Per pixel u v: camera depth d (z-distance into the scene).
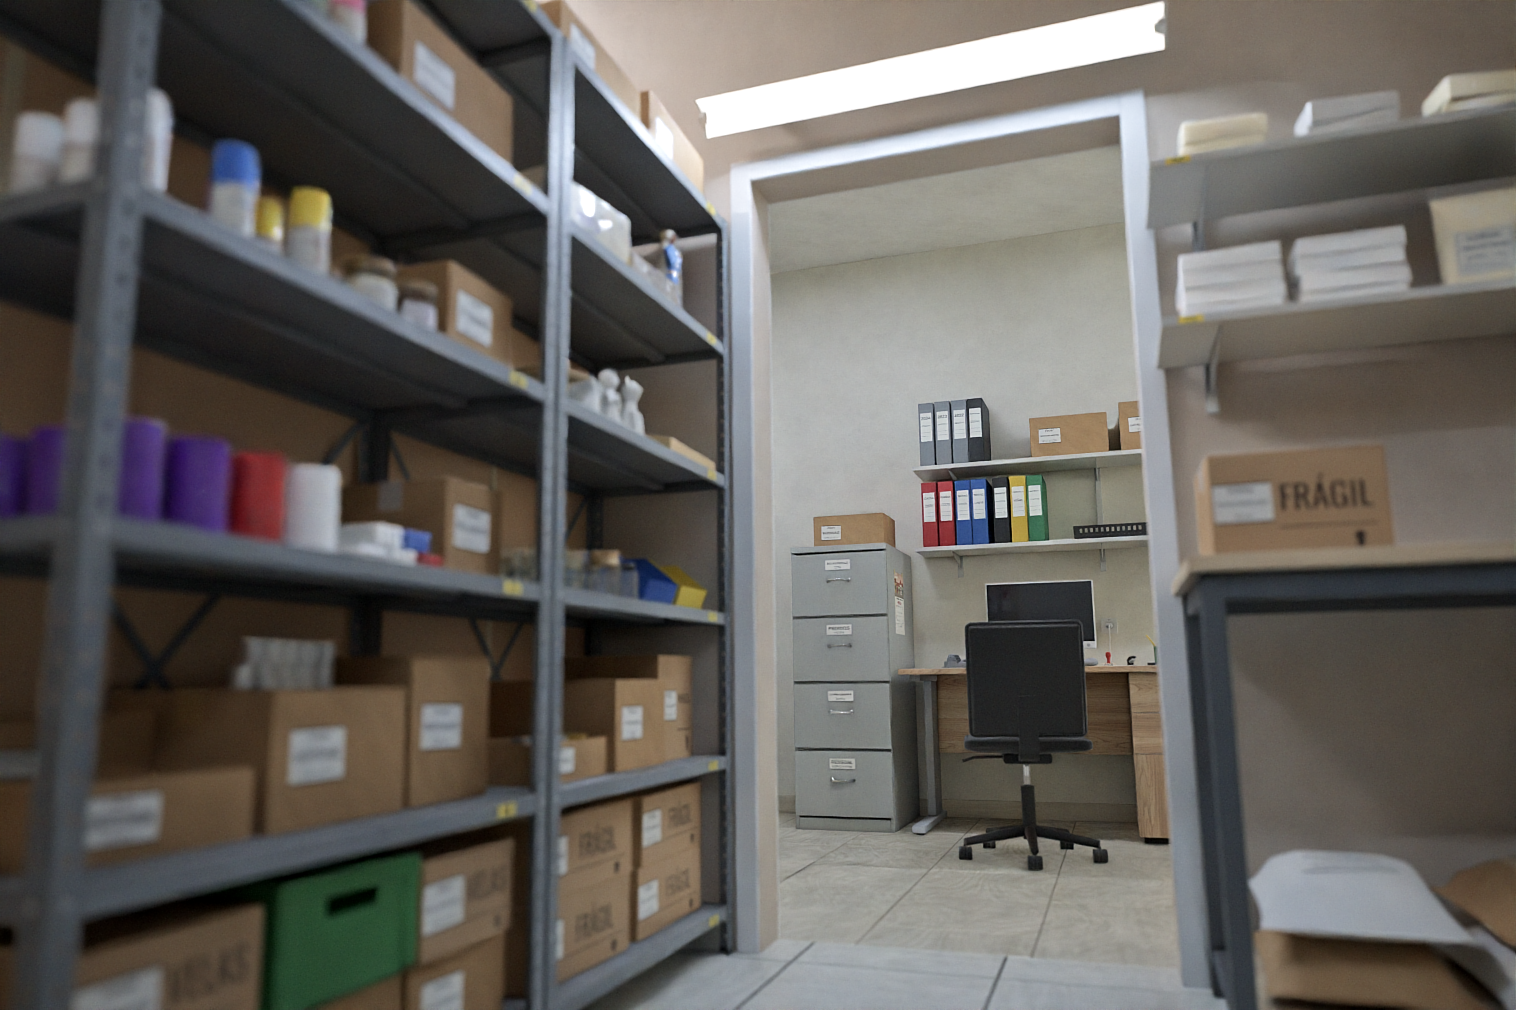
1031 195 5.015
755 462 2.839
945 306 5.570
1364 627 2.290
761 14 3.030
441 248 2.207
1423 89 2.409
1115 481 5.148
